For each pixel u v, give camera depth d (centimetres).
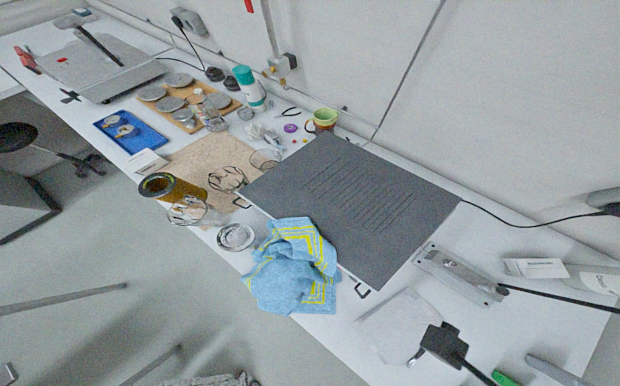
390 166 50.9
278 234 51.5
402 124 57.2
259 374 111.0
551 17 26.1
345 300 50.4
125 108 85.1
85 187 169.6
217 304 127.1
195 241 145.7
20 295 133.2
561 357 44.1
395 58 42.5
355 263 40.7
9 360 117.5
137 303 128.8
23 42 112.4
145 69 84.9
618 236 46.9
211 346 117.4
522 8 26.9
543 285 50.5
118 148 75.2
